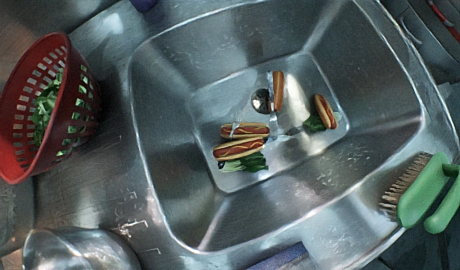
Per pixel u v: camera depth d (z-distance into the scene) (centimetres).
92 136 17.4
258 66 49.7
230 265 14.9
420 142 19.1
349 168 23.5
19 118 17.8
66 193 15.4
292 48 48.3
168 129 28.7
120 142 18.1
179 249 15.1
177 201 20.6
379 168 18.2
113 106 19.3
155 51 25.4
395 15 33.8
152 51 24.9
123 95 19.7
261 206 25.5
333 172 25.6
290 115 46.4
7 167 8.2
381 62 26.9
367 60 30.4
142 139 19.0
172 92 37.5
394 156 18.6
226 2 24.3
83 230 10.4
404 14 30.7
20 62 11.0
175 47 27.4
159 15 23.6
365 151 26.4
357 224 16.3
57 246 9.8
